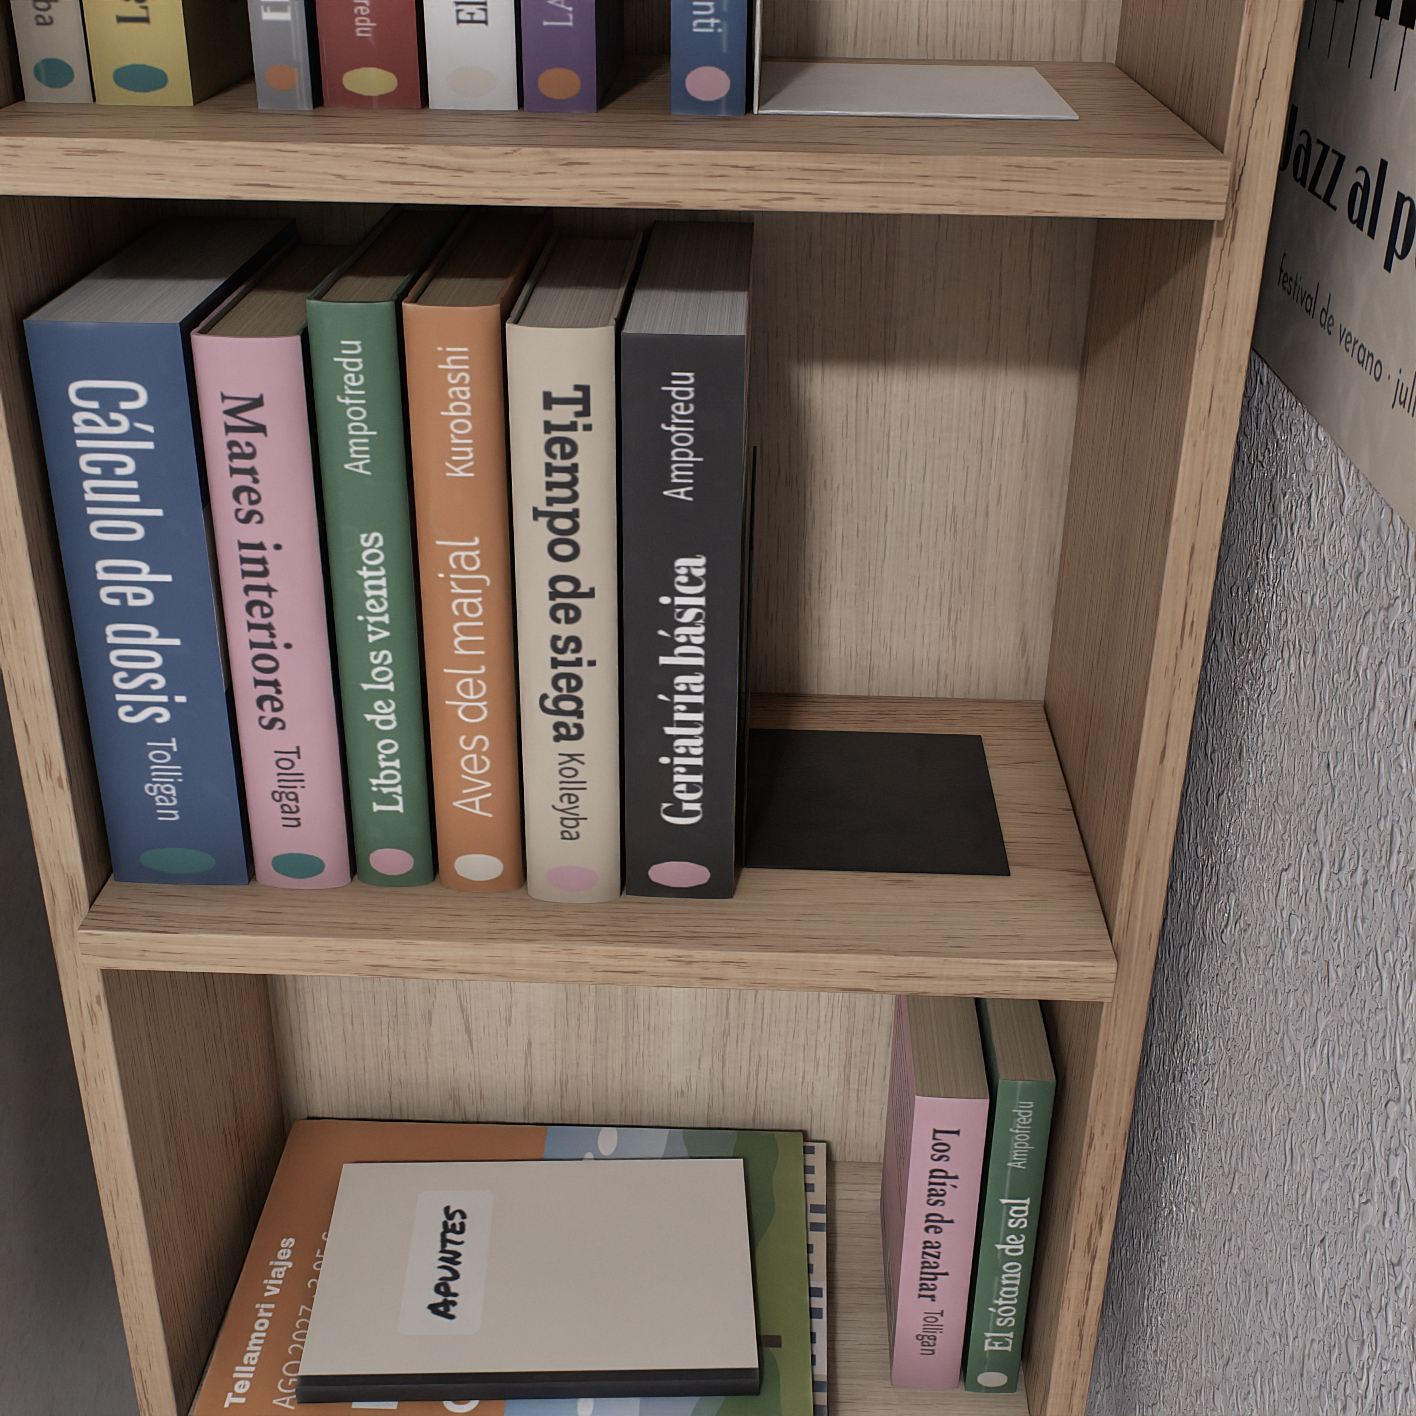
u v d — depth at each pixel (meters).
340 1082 0.993
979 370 0.795
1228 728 0.695
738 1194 0.919
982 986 0.680
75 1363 0.883
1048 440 0.809
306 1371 0.813
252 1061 0.939
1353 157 0.563
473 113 0.599
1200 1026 0.725
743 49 0.592
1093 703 0.742
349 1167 0.933
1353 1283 0.536
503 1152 0.960
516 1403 0.811
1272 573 0.642
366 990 0.964
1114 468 0.712
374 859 0.709
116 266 0.681
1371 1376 0.519
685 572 0.645
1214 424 0.595
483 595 0.652
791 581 0.845
